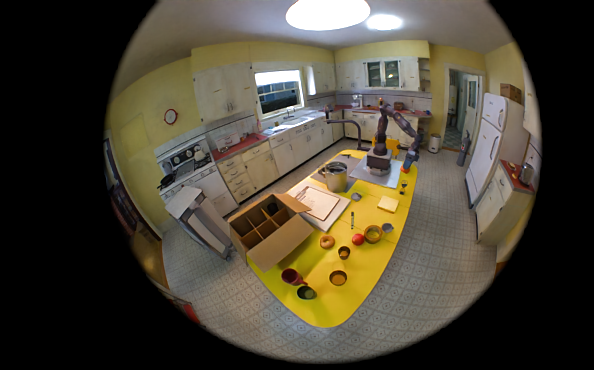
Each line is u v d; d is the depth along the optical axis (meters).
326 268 0.494
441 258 0.686
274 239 0.527
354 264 0.495
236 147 1.791
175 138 1.263
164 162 1.002
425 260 0.767
